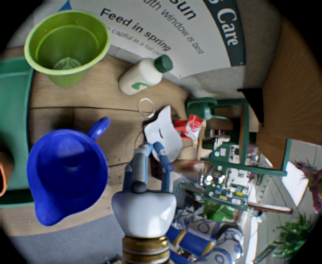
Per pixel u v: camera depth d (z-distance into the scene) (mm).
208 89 418
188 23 99
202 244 346
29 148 84
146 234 77
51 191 75
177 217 371
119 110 232
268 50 82
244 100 430
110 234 1033
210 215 1674
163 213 93
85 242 730
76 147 163
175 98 393
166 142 333
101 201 208
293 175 813
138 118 275
